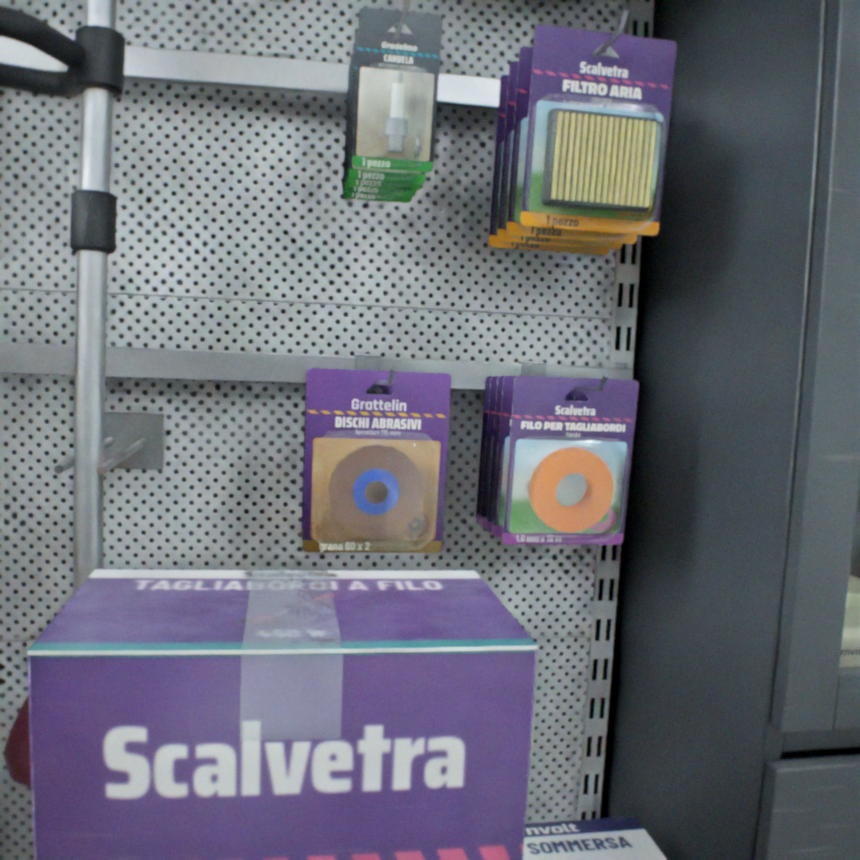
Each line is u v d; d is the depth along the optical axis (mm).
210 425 941
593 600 1001
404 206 918
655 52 724
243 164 885
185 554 918
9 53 793
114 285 877
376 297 923
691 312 870
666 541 913
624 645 1016
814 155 664
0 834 915
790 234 695
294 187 897
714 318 822
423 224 923
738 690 755
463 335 943
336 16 885
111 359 839
